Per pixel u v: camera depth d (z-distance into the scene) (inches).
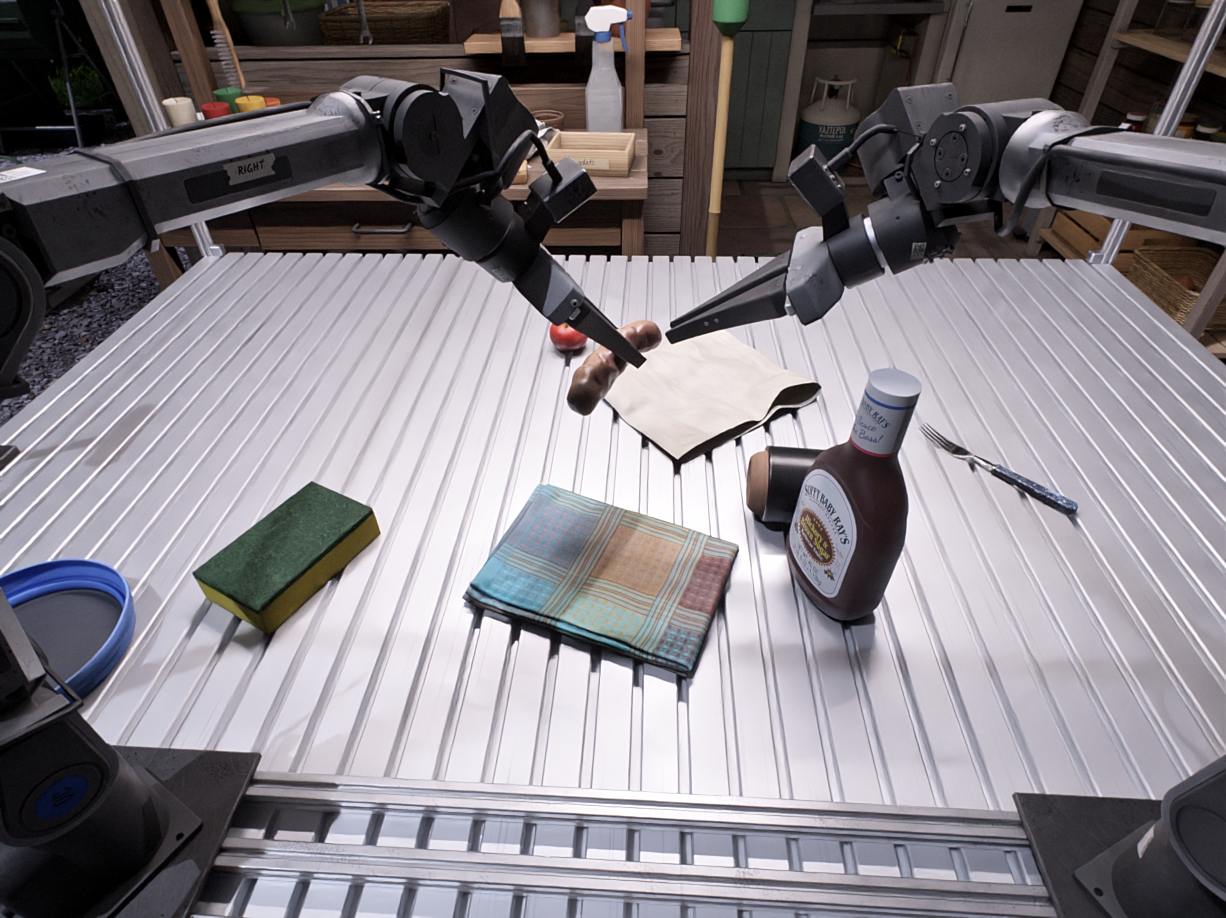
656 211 77.20
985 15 123.04
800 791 21.15
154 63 69.64
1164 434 33.96
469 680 24.28
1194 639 25.18
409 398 37.52
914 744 22.21
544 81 69.35
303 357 40.95
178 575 28.22
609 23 57.05
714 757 22.01
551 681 24.72
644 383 37.30
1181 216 13.28
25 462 33.96
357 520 28.29
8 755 14.29
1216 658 24.39
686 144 72.57
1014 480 31.16
